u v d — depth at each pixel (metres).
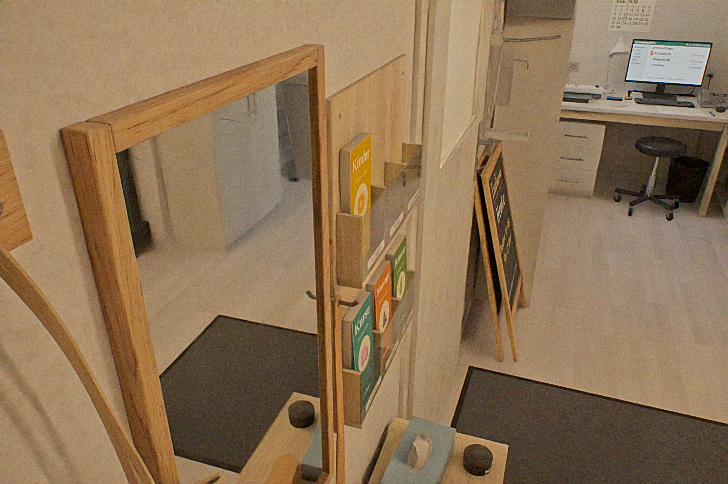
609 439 2.324
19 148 0.354
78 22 0.382
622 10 4.449
